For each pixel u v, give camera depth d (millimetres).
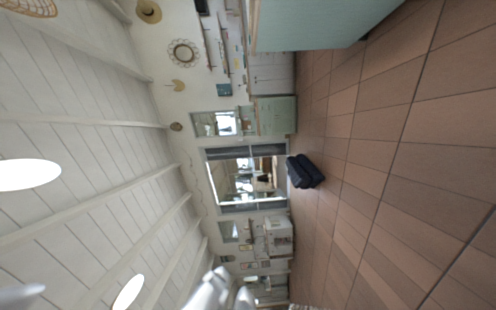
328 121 1223
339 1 513
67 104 1055
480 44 416
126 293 1258
